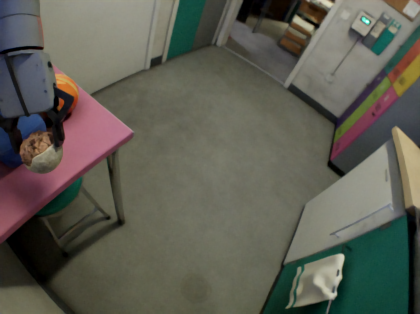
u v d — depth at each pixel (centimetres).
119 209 91.3
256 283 111.0
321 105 247.3
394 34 153.3
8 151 35.0
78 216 103.9
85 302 80.9
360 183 96.8
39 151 30.2
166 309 90.8
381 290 45.4
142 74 191.3
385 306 40.4
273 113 216.1
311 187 169.8
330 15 180.8
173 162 144.1
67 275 85.1
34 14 24.0
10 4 20.6
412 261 43.4
